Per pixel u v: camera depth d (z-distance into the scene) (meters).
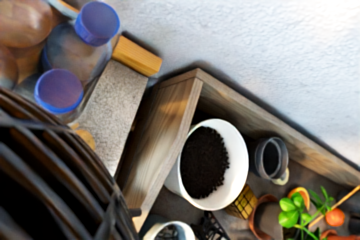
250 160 0.546
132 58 0.406
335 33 0.284
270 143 0.578
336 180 0.842
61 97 0.178
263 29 0.316
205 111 0.556
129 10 0.355
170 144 0.387
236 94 0.457
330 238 0.791
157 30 0.385
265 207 0.615
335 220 0.799
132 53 0.405
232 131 0.494
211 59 0.422
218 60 0.419
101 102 0.408
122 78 0.430
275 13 0.283
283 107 0.517
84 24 0.190
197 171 0.484
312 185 0.798
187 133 0.393
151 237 0.398
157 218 0.448
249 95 0.509
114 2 0.347
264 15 0.292
